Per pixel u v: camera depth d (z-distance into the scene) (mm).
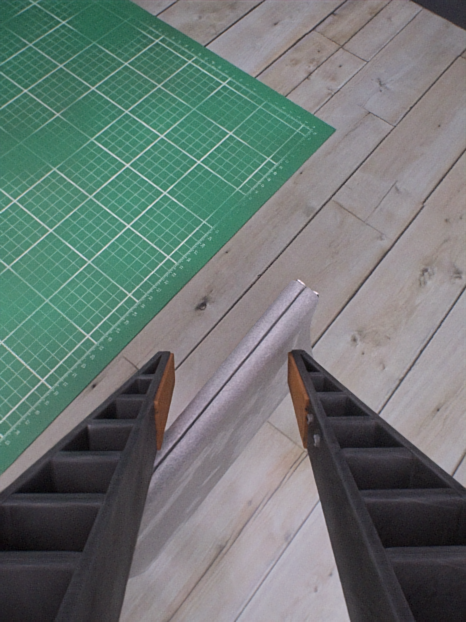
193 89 512
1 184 452
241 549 343
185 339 403
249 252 439
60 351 391
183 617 325
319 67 538
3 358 386
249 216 452
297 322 140
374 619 65
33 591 67
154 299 413
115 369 390
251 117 500
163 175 465
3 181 454
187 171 469
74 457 93
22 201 446
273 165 477
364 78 535
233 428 169
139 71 518
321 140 493
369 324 417
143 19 552
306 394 122
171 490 148
